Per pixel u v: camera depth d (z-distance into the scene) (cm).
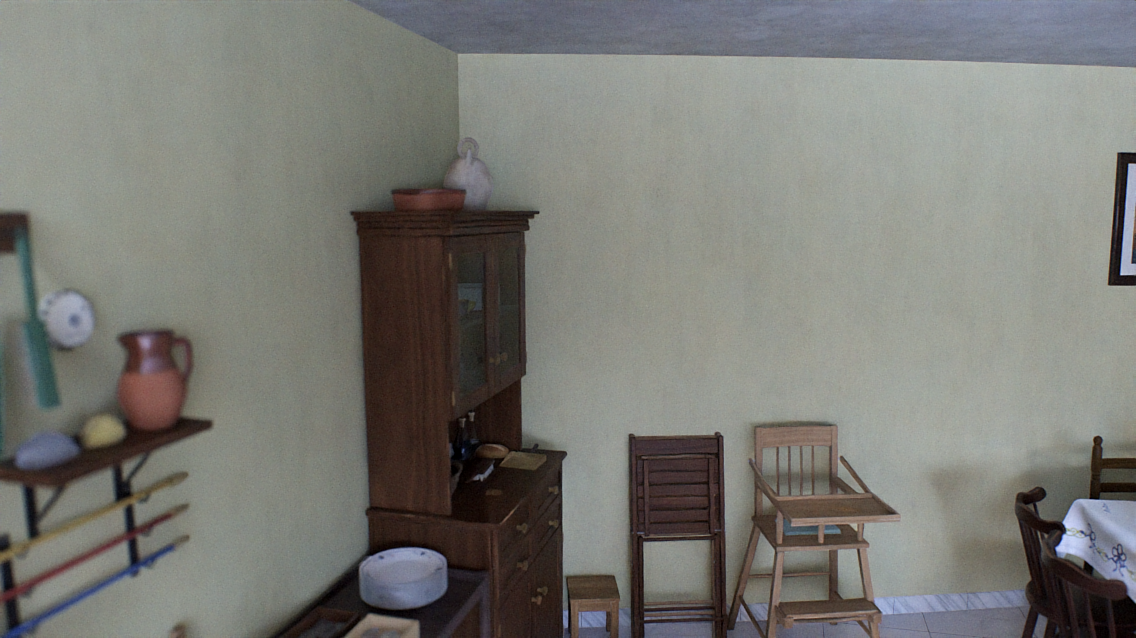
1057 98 327.9
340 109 230.7
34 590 136.4
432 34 278.1
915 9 241.7
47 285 138.0
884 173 328.2
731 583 348.7
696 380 335.5
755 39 287.3
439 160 299.3
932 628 340.5
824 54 313.5
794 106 322.5
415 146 279.3
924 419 343.5
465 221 241.5
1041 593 274.6
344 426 238.8
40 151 135.5
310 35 214.3
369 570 225.8
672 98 319.4
